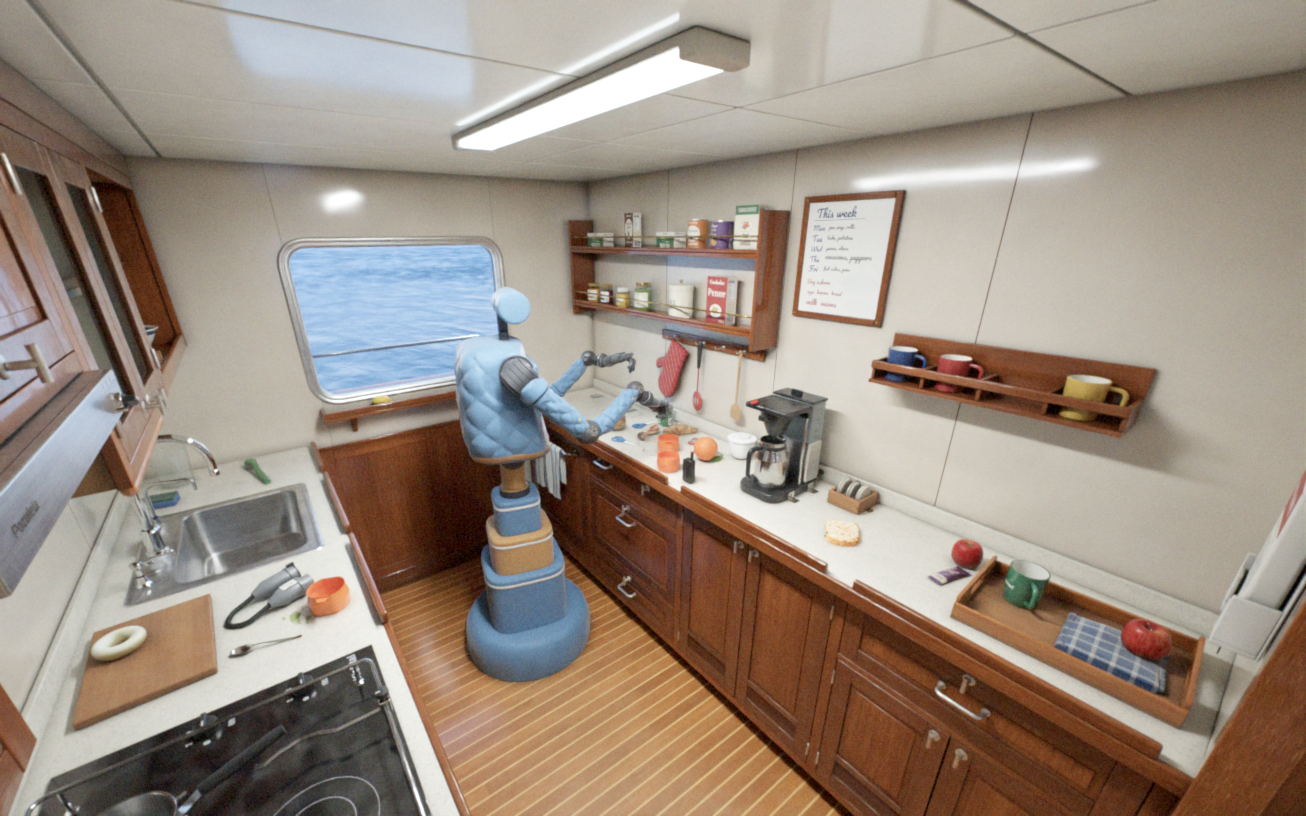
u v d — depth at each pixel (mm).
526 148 1650
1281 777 765
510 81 934
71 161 1038
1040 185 1235
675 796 1718
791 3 628
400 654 1143
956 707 1177
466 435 1826
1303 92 914
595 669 2223
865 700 1437
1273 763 768
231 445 2130
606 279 2789
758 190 1878
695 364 2373
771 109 1163
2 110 739
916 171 1444
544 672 2168
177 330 1894
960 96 1067
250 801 843
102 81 914
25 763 391
